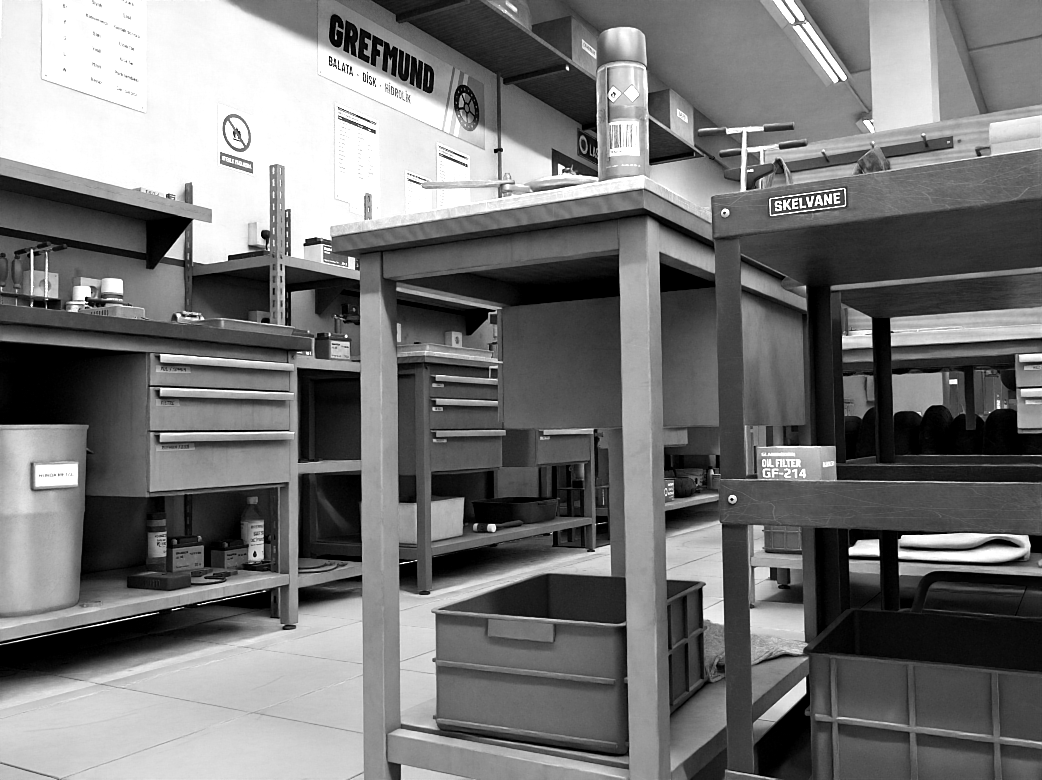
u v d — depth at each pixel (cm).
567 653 127.8
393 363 141.5
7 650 270.9
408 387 364.0
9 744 186.8
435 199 475.7
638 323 118.5
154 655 261.7
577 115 600.5
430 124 473.9
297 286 378.4
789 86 758.3
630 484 118.4
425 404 357.2
